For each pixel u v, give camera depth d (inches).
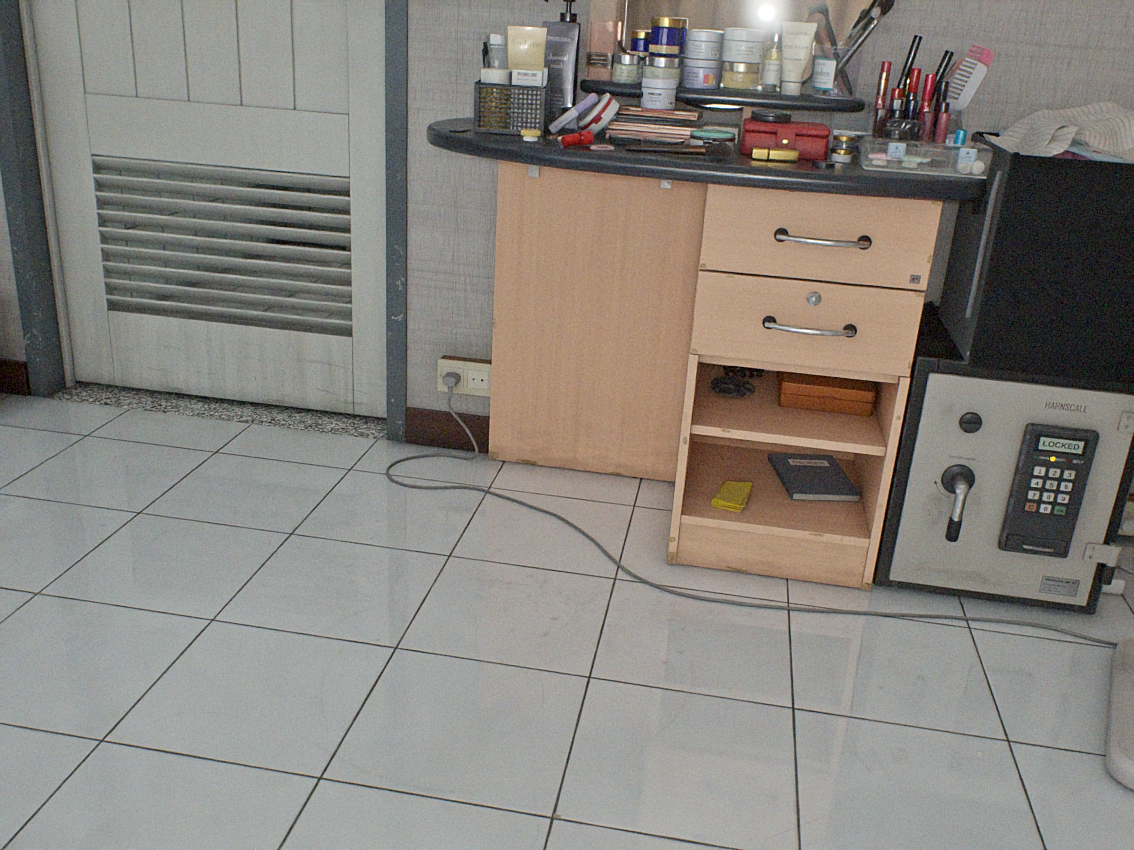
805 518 73.90
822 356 67.37
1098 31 72.41
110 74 89.37
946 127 70.64
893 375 67.77
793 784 53.97
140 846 47.51
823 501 76.72
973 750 57.39
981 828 51.79
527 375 86.67
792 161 65.00
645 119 70.76
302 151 88.71
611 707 59.04
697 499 75.76
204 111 88.93
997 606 72.03
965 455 68.43
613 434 87.22
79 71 89.54
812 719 59.11
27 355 96.03
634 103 79.34
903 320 65.68
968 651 66.57
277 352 95.79
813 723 58.77
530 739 56.05
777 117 67.18
